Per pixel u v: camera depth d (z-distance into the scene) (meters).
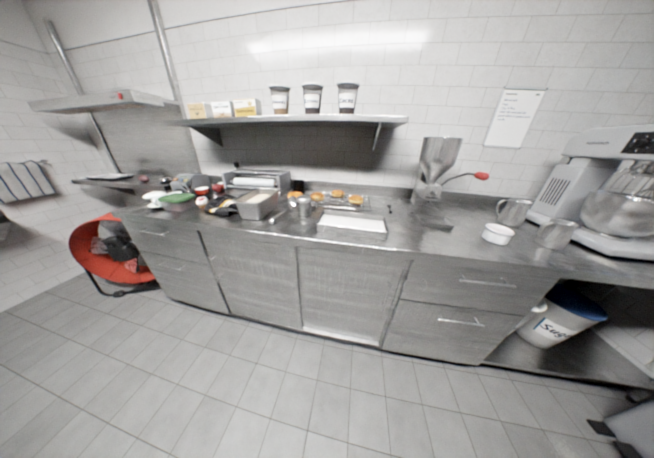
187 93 1.142
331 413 0.776
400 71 0.881
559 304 0.776
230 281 0.915
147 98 0.959
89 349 0.953
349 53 0.887
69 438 0.644
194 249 0.854
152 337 1.047
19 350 0.916
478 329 0.723
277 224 0.751
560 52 0.721
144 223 0.848
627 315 0.865
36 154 1.208
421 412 0.780
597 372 0.782
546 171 0.940
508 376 0.908
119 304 1.248
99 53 1.123
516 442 0.684
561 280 1.150
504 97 0.833
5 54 1.030
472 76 0.828
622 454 0.643
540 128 0.860
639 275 0.482
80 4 1.002
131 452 0.628
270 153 1.230
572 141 0.741
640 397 0.760
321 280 0.795
